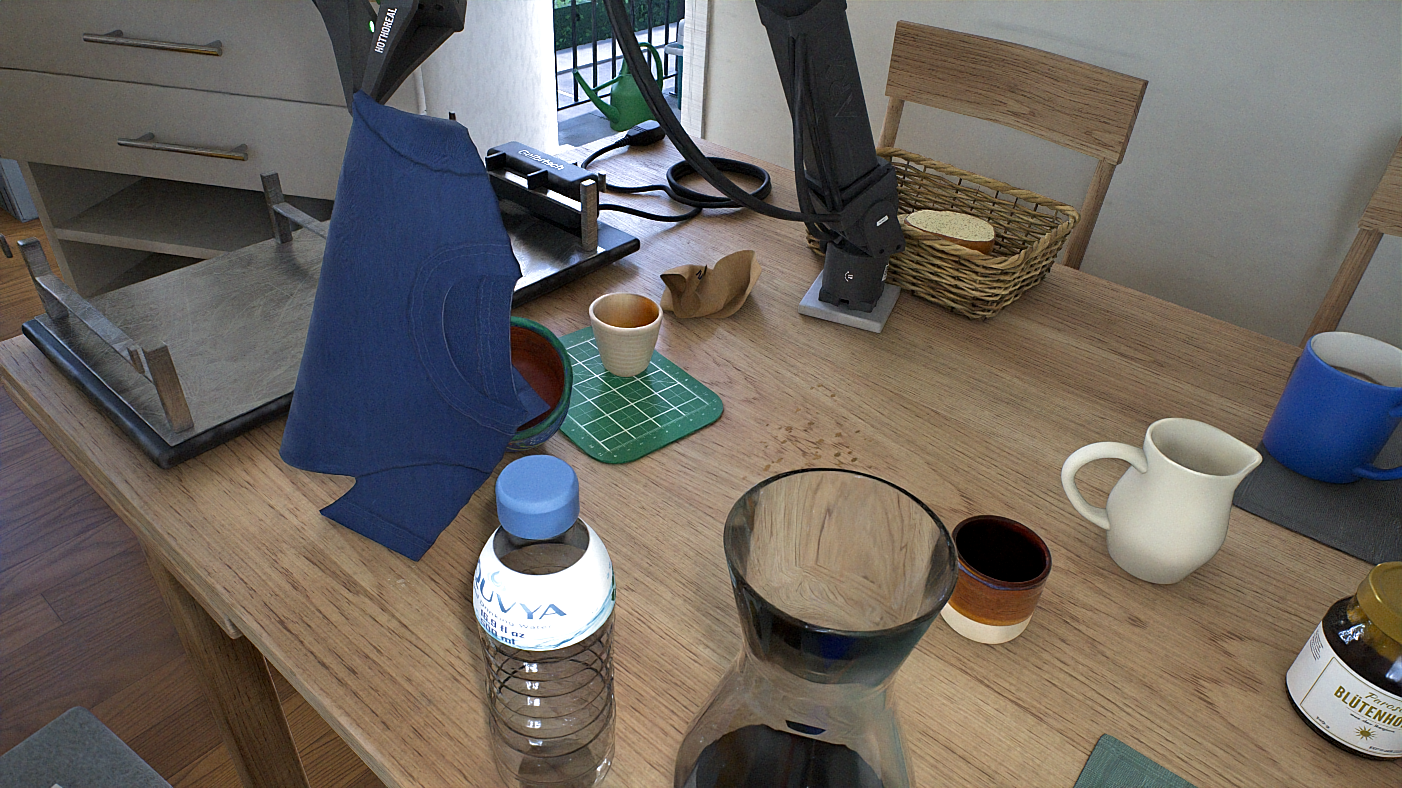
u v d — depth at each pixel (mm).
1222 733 529
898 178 1069
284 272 862
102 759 790
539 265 898
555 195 934
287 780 1156
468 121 1520
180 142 1444
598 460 700
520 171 979
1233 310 1489
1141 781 499
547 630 378
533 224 972
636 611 582
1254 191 1397
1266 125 1351
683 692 534
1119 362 853
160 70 1378
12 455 1781
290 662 538
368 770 1283
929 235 875
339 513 577
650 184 1139
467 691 527
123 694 1362
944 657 564
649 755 500
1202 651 578
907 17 1641
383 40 467
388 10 468
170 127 1431
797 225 1063
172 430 665
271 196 879
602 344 765
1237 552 653
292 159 1424
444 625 565
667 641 564
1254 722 536
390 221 487
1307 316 1422
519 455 701
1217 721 536
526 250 923
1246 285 1460
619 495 670
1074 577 625
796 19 667
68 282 1687
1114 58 1447
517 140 1759
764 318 887
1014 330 891
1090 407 791
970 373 825
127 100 1418
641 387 778
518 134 1760
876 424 756
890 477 701
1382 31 1219
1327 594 623
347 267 508
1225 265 1468
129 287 826
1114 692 549
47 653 1415
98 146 1476
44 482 1724
